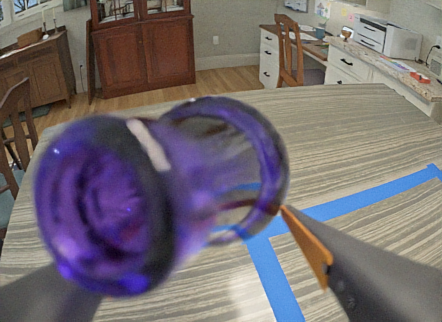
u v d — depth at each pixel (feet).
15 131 3.003
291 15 9.783
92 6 7.633
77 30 8.962
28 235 1.397
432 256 1.218
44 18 8.061
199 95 9.631
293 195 1.690
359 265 0.190
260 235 1.462
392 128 2.333
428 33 4.191
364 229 1.447
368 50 4.573
